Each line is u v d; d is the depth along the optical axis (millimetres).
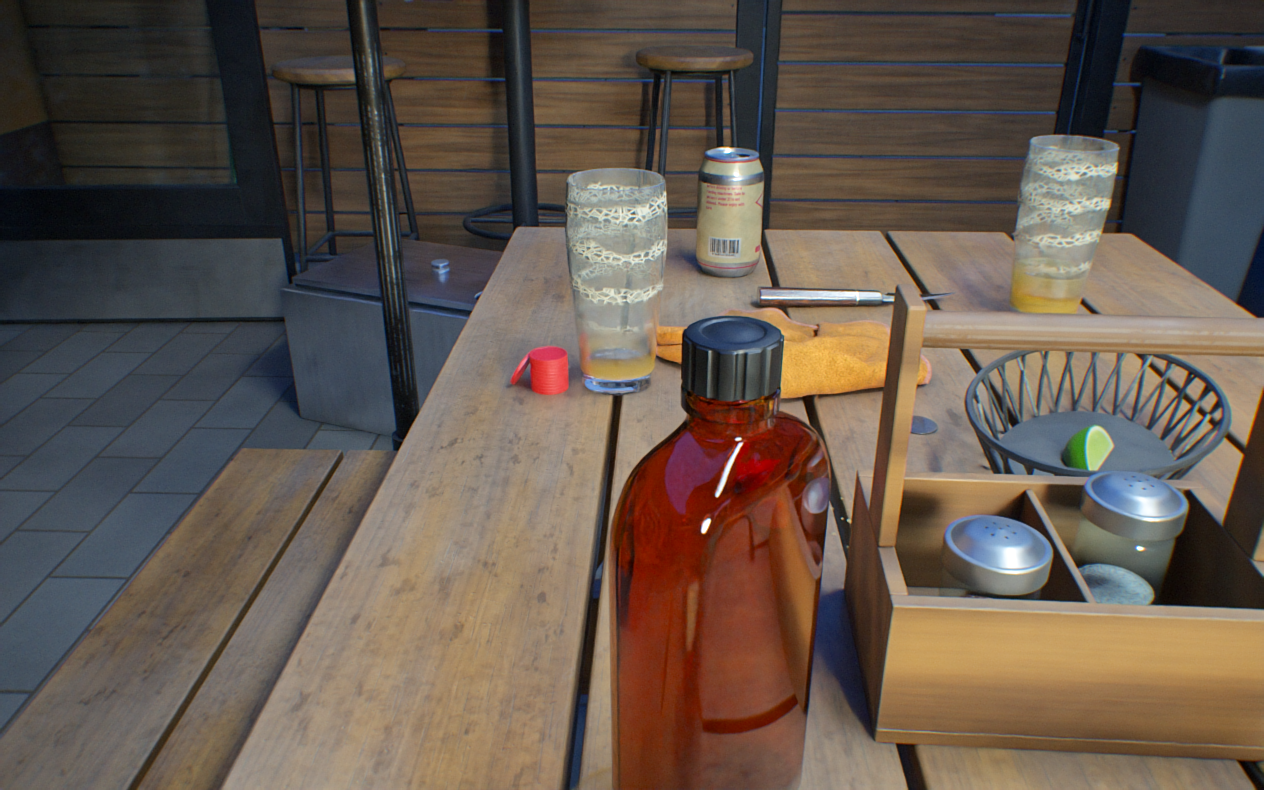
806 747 439
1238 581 448
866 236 1167
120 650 966
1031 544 422
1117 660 414
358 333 2226
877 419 732
